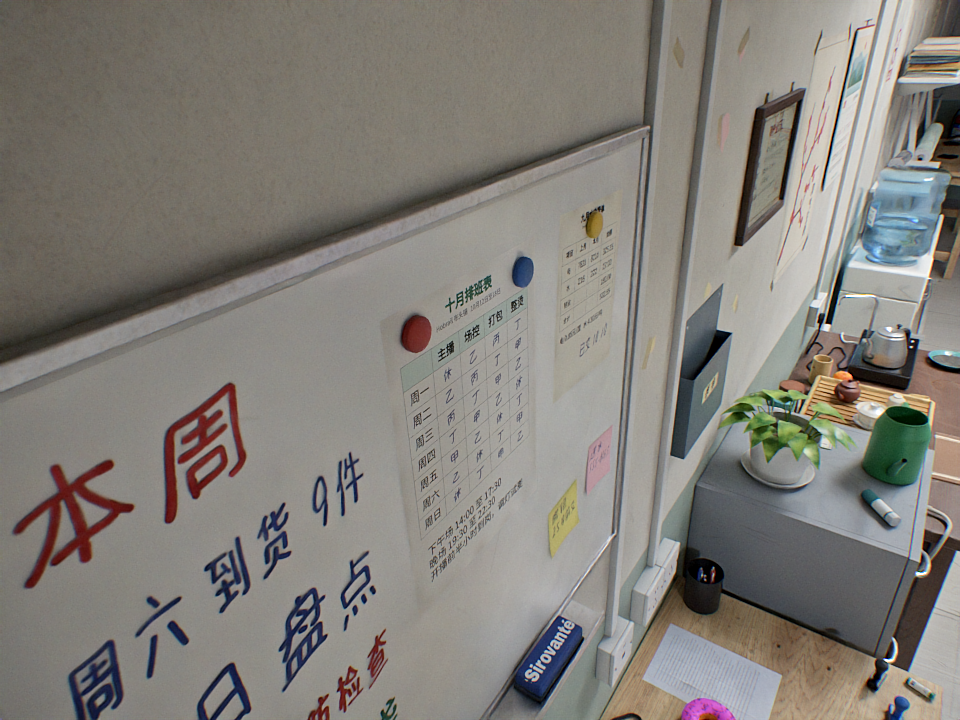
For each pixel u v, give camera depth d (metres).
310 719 0.491
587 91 0.637
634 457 1.072
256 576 0.408
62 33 0.265
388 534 0.517
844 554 1.389
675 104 0.839
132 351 0.307
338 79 0.383
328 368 0.416
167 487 0.339
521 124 0.555
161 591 0.353
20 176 0.264
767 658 1.403
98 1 0.272
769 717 1.288
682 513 1.496
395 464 0.501
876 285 2.994
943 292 4.997
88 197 0.287
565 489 0.814
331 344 0.413
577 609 0.910
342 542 0.471
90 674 0.330
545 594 0.844
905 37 2.953
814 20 1.376
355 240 0.403
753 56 1.075
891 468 1.450
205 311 0.329
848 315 3.113
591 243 0.700
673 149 0.873
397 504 0.517
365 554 0.496
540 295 0.632
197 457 0.351
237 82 0.331
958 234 5.067
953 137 5.940
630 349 0.878
